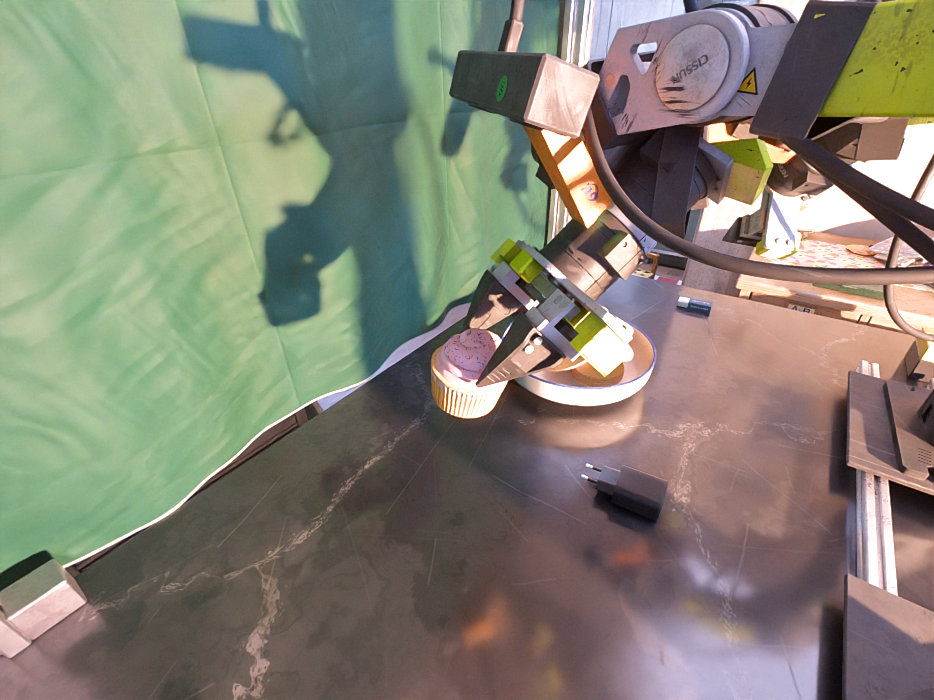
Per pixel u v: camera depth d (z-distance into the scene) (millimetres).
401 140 586
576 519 446
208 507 470
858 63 179
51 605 365
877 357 673
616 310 822
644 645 348
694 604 374
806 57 189
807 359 674
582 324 265
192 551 427
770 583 387
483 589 389
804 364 663
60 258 339
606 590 385
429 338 1889
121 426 402
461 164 711
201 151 407
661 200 273
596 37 2787
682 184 264
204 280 448
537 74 181
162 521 457
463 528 441
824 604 371
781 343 713
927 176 337
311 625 367
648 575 396
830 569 396
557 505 461
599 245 286
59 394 358
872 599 348
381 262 632
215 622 371
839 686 323
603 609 372
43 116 312
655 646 348
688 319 787
